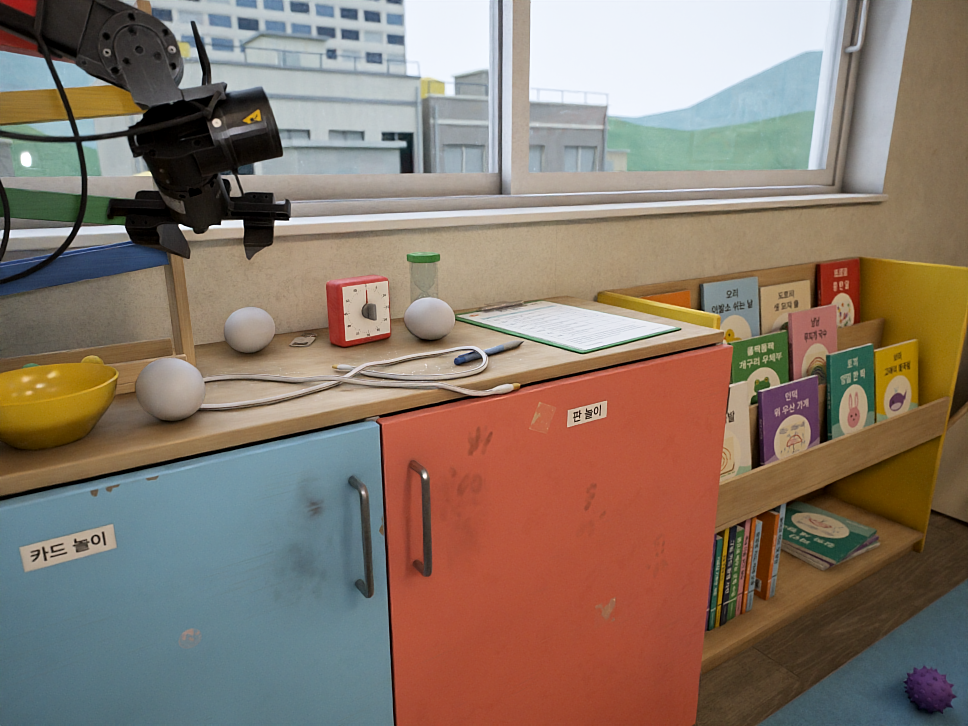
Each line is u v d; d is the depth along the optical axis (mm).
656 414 985
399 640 819
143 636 646
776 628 1584
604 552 992
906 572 1815
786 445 1516
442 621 850
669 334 1040
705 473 1085
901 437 1670
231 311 1025
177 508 636
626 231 1433
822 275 1805
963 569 1828
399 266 1161
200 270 987
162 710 674
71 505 585
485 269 1259
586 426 911
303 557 721
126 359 864
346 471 726
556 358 913
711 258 1604
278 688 741
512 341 963
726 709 1360
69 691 620
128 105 745
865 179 1981
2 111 687
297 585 725
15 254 862
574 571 965
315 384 809
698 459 1066
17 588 577
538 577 927
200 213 642
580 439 911
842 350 1629
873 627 1600
